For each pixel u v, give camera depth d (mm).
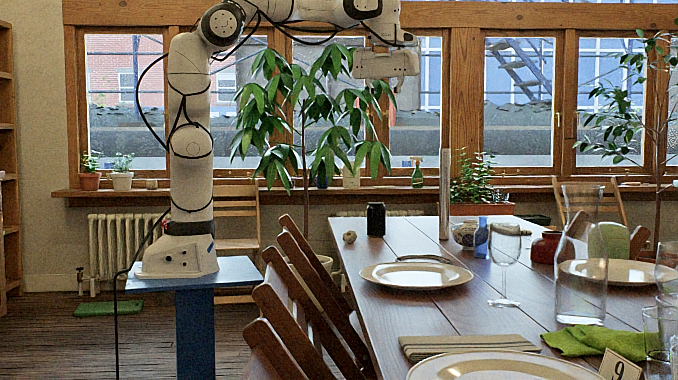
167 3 4422
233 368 3017
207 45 1666
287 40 4557
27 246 4500
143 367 3034
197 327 1683
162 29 4494
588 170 4780
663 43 4690
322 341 1705
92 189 4317
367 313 1244
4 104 4301
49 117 4441
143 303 4130
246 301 3859
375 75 1825
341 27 1873
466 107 4620
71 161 4474
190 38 1630
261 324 1005
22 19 4378
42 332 3583
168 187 4533
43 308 4084
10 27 4272
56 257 4519
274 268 1656
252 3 1660
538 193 4700
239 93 3861
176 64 1625
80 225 4513
